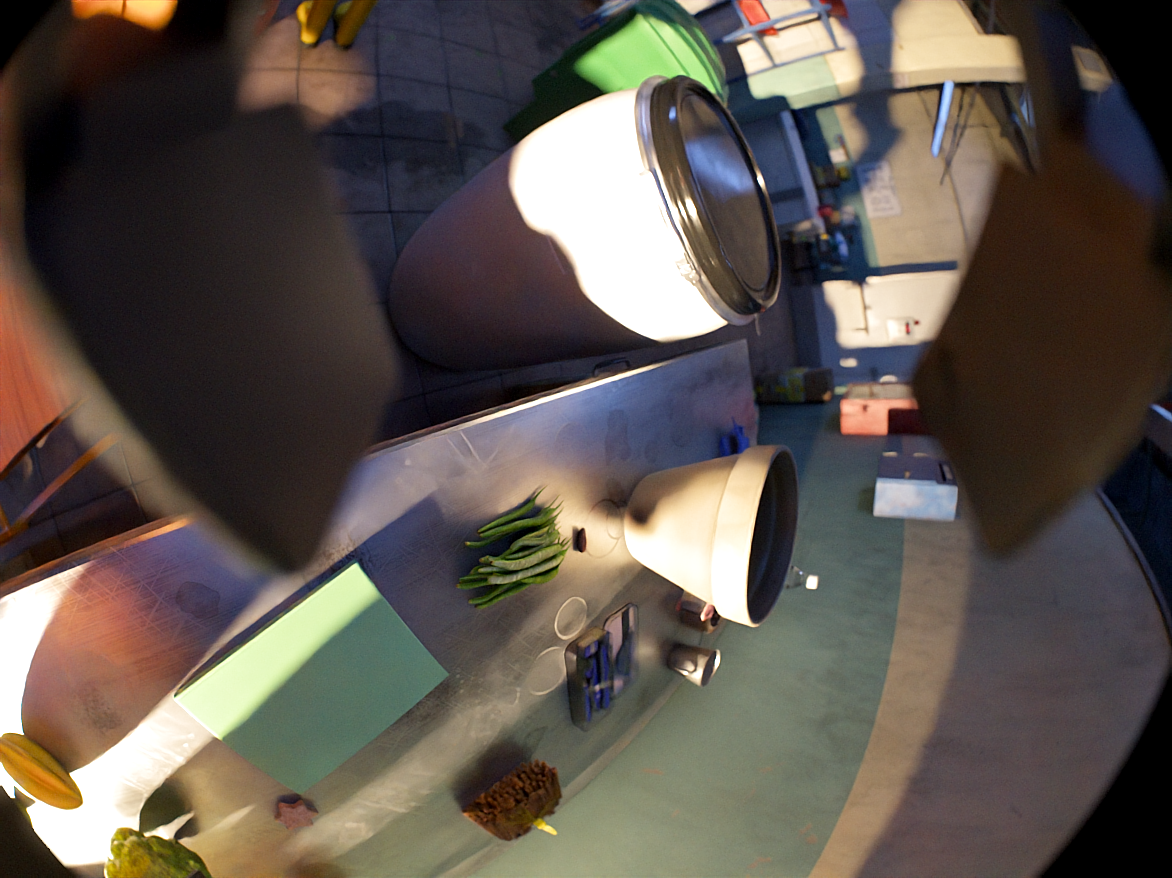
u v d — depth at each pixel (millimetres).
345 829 254
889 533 1048
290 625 258
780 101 1489
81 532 463
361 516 319
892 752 389
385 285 1083
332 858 228
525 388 1366
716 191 482
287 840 201
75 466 411
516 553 401
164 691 169
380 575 329
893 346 3580
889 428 1854
